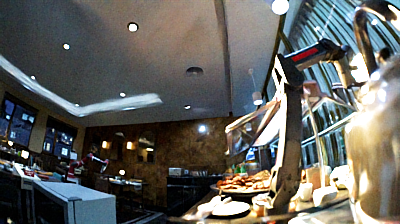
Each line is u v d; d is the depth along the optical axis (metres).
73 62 1.851
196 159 3.388
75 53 1.680
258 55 1.650
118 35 1.327
